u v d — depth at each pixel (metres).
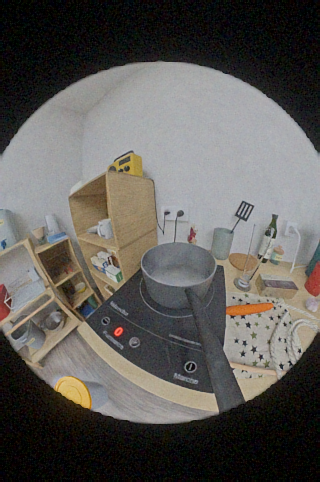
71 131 0.472
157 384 0.075
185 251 0.317
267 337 0.098
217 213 0.476
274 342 0.074
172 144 0.415
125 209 0.376
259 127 0.161
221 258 0.432
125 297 0.225
